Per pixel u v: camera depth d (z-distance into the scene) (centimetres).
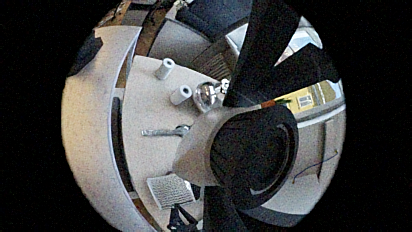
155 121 25.6
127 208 7.8
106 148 11.3
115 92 56.9
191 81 40.3
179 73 36.3
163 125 27.2
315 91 31.5
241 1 20.4
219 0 24.3
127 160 16.6
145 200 15.0
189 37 69.6
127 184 40.3
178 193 20.6
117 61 14.9
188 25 55.3
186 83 37.9
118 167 40.8
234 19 47.0
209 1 26.2
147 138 22.6
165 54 86.8
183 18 44.7
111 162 11.3
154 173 20.9
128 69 43.6
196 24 54.8
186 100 35.9
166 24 45.8
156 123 25.7
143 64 24.9
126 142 17.9
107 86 13.2
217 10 37.4
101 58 9.7
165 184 20.2
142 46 93.1
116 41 12.5
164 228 11.7
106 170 9.3
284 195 18.6
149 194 16.9
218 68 89.5
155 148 23.6
